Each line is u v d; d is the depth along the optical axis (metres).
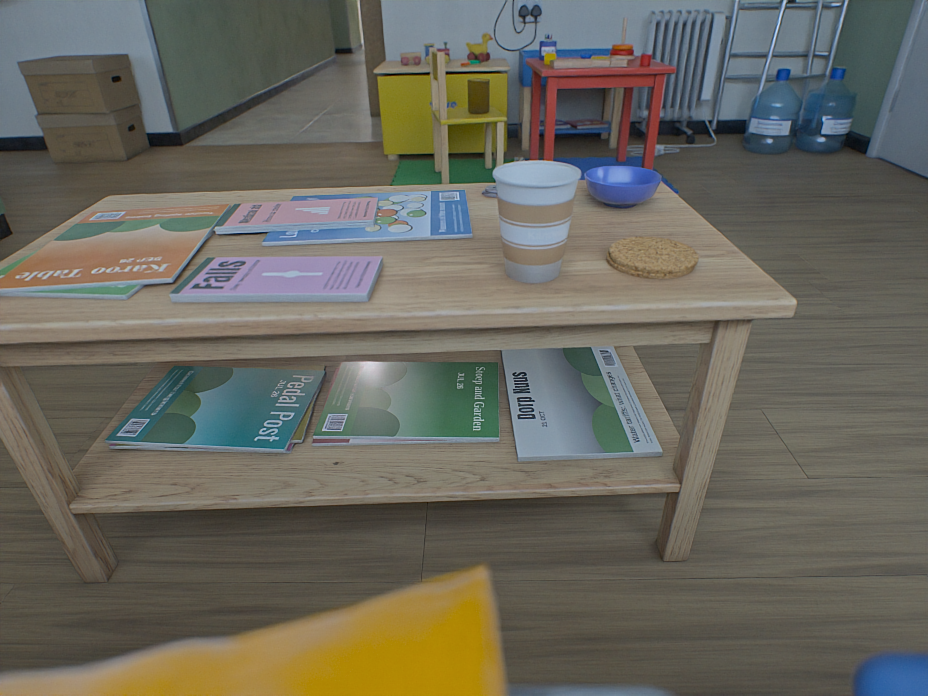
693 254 0.666
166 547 0.881
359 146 3.165
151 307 0.608
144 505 0.755
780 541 0.866
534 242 0.605
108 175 2.774
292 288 0.615
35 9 2.939
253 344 0.641
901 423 1.090
